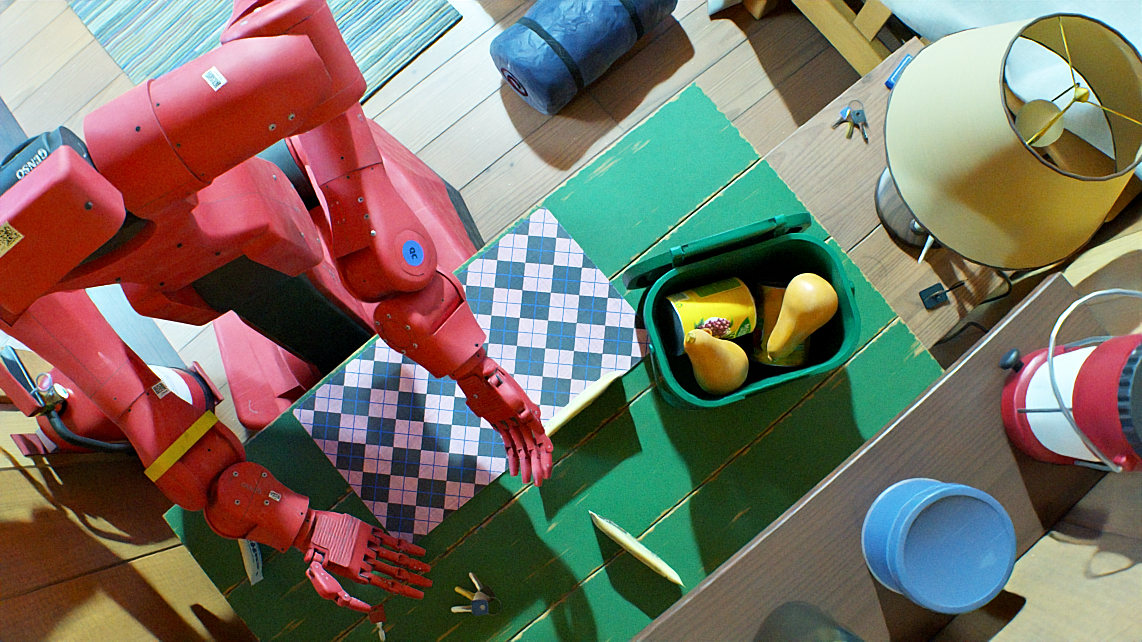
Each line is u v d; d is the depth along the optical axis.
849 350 1.050
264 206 0.978
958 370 0.743
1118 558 0.610
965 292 1.414
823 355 1.129
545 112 1.960
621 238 1.239
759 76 2.040
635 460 1.214
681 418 1.218
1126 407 0.543
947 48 1.057
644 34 1.981
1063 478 0.735
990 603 0.703
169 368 1.479
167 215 0.728
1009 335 0.745
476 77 2.040
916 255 1.419
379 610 1.194
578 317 1.227
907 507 0.660
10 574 0.962
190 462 1.018
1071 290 0.749
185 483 1.002
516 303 1.228
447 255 1.622
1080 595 0.608
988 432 0.739
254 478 1.043
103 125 0.649
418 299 1.010
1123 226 1.409
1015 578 0.707
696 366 1.045
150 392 1.013
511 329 1.226
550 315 1.227
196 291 1.081
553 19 1.838
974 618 0.701
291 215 1.097
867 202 1.426
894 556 0.648
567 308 1.228
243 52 0.663
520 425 1.089
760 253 1.089
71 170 0.588
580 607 1.197
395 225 0.977
